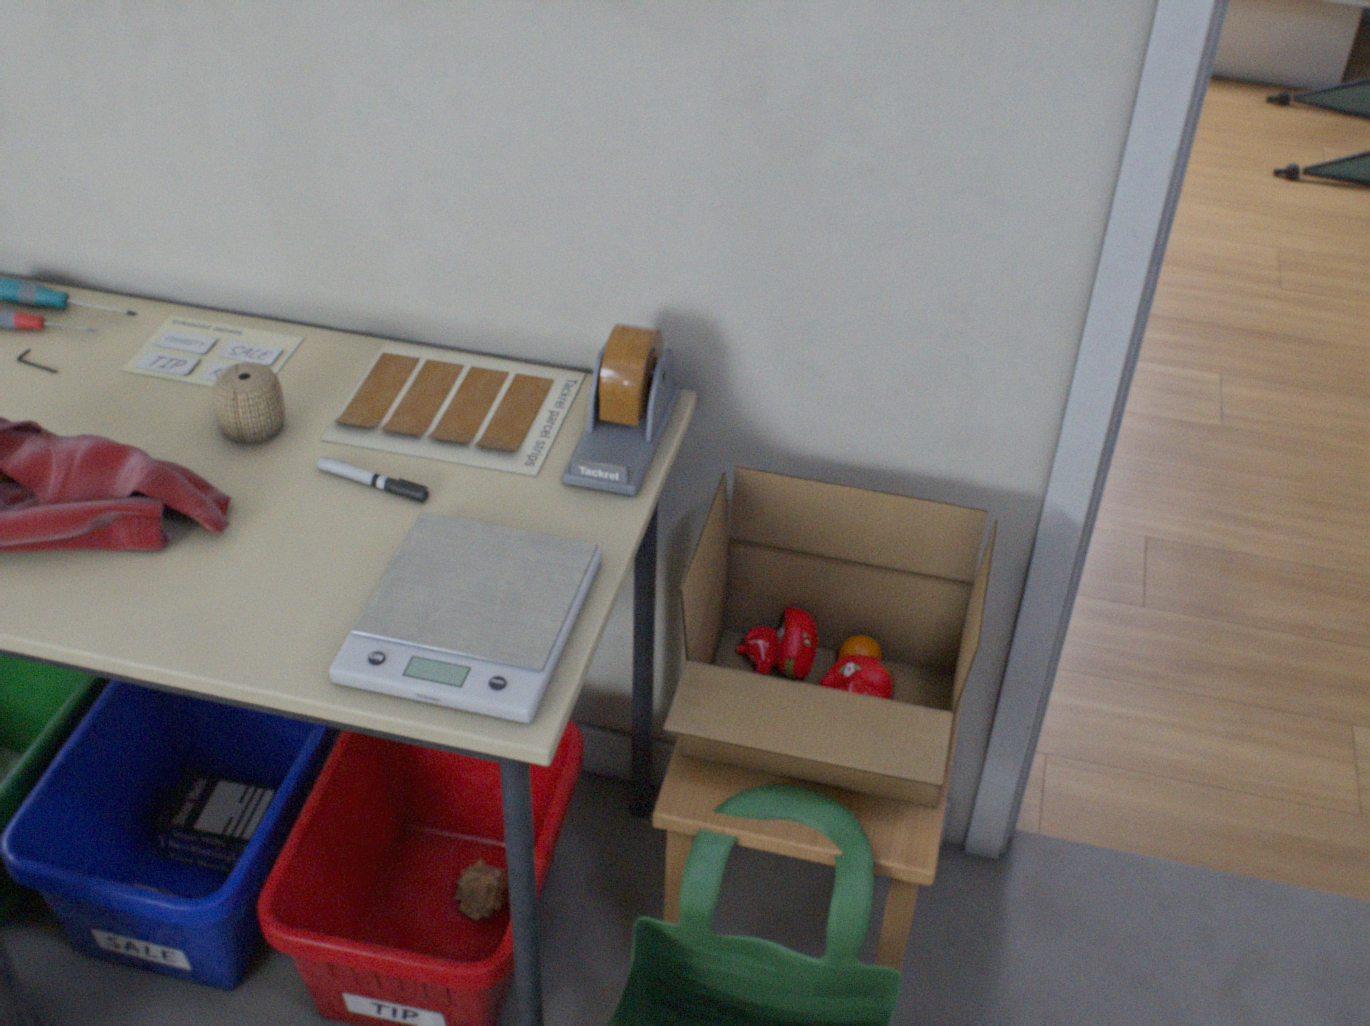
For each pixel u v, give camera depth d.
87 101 1.836
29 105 1.860
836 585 1.903
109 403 1.815
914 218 1.674
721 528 1.840
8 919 2.141
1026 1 1.500
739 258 1.757
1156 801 2.359
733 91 1.632
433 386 1.852
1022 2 1.501
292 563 1.615
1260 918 2.202
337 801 2.054
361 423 1.786
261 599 1.573
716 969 1.817
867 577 1.883
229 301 1.976
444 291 1.885
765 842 1.756
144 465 1.631
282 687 1.483
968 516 1.791
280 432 1.782
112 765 2.141
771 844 1.756
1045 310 1.705
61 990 2.060
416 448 1.763
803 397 1.856
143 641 1.524
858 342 1.789
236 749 2.289
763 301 1.785
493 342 1.916
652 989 1.900
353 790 2.101
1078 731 2.463
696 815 1.773
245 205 1.876
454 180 1.783
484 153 1.751
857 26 1.556
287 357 1.892
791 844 1.748
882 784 1.784
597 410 1.777
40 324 1.912
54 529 1.582
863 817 1.777
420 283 1.886
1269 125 4.114
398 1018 1.979
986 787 2.179
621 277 1.811
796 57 1.592
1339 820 2.340
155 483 1.621
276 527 1.657
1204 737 2.460
